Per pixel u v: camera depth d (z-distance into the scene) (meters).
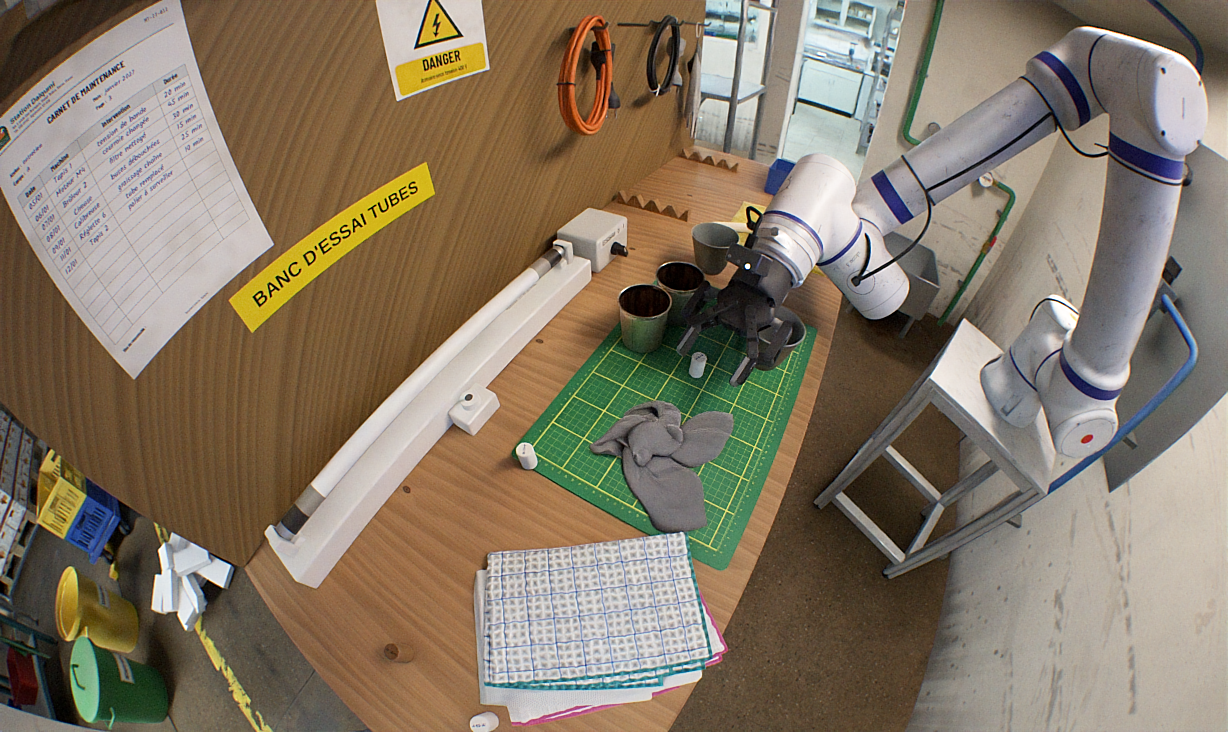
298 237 0.339
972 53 0.917
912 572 1.157
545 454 0.509
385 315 0.504
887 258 0.487
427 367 0.495
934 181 0.445
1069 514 0.626
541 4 0.431
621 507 0.466
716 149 3.405
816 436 1.526
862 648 1.020
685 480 0.483
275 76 0.219
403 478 0.482
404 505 0.464
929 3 0.868
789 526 1.308
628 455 0.496
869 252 0.471
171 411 0.257
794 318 0.555
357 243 0.413
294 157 0.289
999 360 0.694
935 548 0.911
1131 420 0.430
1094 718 0.219
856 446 1.491
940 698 0.767
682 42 0.713
